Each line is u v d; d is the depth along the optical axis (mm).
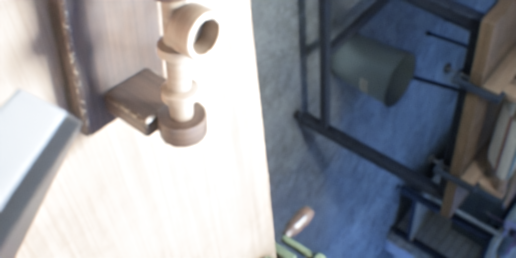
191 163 634
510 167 2023
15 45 412
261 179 765
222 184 699
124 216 588
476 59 1820
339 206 3618
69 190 514
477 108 1948
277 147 2714
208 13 380
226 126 654
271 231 855
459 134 2055
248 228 797
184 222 674
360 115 3259
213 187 688
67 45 423
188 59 408
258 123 701
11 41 408
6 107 56
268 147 2652
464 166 2165
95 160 523
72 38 421
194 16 377
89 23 426
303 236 3400
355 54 2660
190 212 674
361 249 4339
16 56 416
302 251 925
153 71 485
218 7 558
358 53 2654
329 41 2296
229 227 757
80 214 538
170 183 622
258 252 853
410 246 4635
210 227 722
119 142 536
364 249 4395
